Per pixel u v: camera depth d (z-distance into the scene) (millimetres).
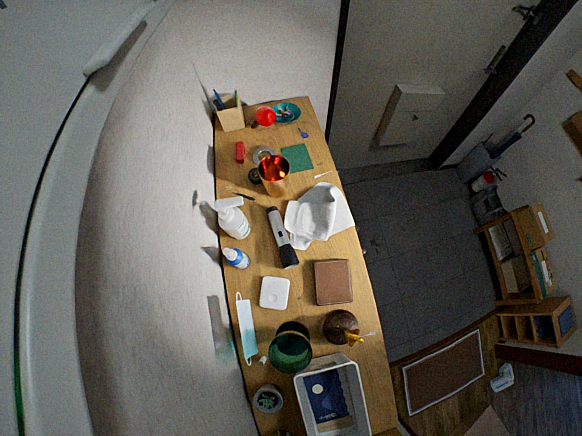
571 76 501
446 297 1278
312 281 534
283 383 442
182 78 448
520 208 1038
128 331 171
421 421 955
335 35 539
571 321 634
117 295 173
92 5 52
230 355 438
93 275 146
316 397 421
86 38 55
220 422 267
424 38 642
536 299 819
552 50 464
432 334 1193
